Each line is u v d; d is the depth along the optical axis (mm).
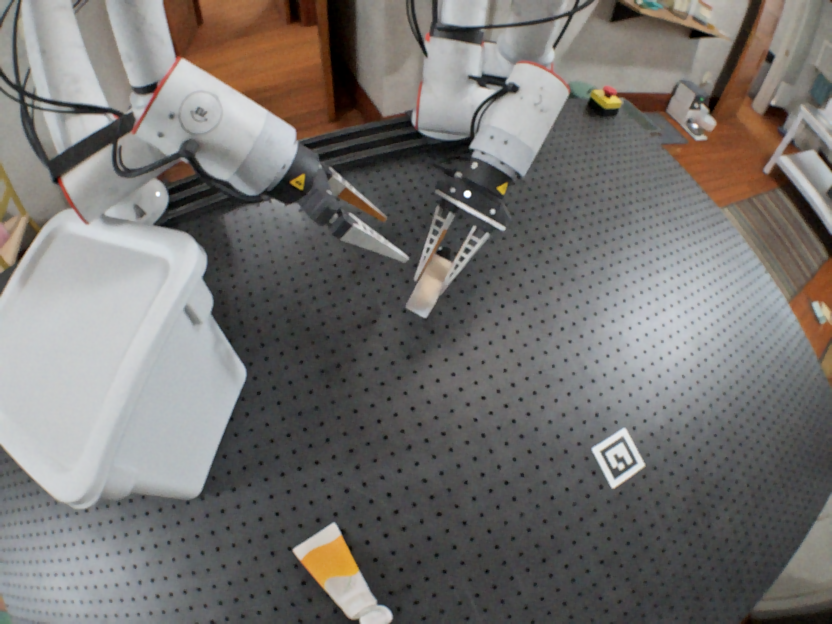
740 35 1922
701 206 838
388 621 411
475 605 430
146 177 354
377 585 441
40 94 256
